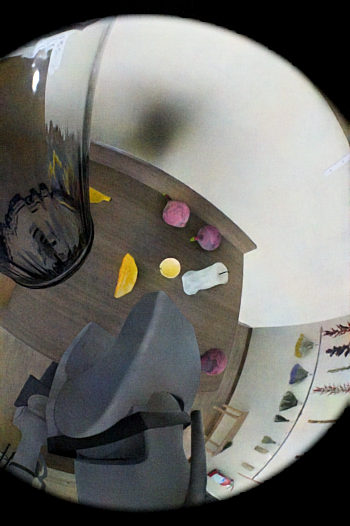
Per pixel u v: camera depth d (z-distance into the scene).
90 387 0.052
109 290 0.287
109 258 0.307
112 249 0.315
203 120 0.194
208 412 1.036
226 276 0.261
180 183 0.370
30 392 0.204
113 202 0.353
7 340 0.704
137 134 0.282
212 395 1.136
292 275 0.460
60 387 0.061
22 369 0.673
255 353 1.290
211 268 0.268
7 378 0.566
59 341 0.221
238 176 0.282
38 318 0.219
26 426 0.086
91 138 0.315
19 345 0.741
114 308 0.280
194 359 0.091
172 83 0.129
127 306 0.290
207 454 0.547
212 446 0.640
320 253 0.269
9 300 0.202
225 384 1.236
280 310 0.817
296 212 0.248
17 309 0.205
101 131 0.289
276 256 0.437
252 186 0.282
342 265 0.192
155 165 0.359
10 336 0.729
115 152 0.334
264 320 1.162
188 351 0.089
